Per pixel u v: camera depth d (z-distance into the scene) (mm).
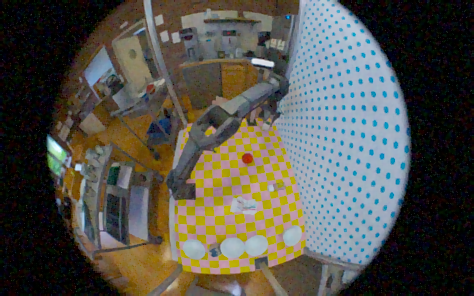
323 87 219
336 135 210
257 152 539
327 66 167
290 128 477
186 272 568
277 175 470
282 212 376
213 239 326
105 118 1712
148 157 1362
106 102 1492
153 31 153
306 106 332
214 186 450
